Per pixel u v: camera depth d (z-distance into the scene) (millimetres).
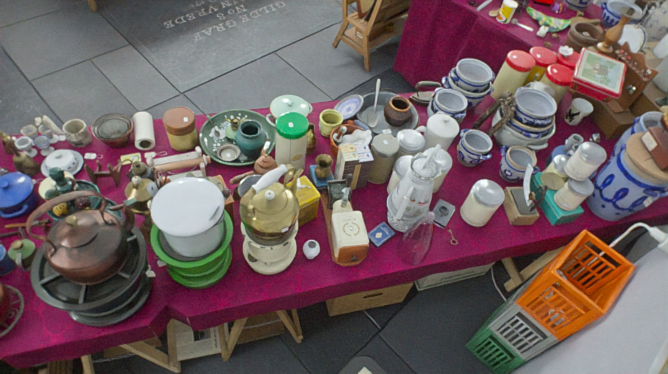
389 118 1843
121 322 1248
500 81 2015
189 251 1173
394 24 3373
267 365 1971
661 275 1282
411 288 2278
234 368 1947
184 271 1273
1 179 1414
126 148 1658
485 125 1968
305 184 1485
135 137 1626
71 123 1620
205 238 1148
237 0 3676
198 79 3042
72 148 1629
